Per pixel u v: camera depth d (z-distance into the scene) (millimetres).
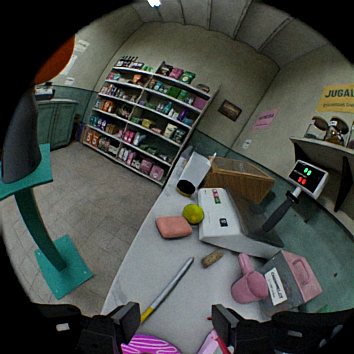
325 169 382
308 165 385
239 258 283
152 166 2074
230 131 1991
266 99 1454
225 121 1917
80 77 836
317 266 251
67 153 1271
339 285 109
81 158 1447
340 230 224
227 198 494
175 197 467
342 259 160
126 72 1347
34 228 165
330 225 280
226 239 320
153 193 1893
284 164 713
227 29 781
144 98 1578
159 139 2076
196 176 604
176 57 1331
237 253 365
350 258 126
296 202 306
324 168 390
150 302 138
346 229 197
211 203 455
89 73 963
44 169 172
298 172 433
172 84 1566
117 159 1917
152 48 1159
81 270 495
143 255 213
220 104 1783
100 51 667
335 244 222
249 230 310
